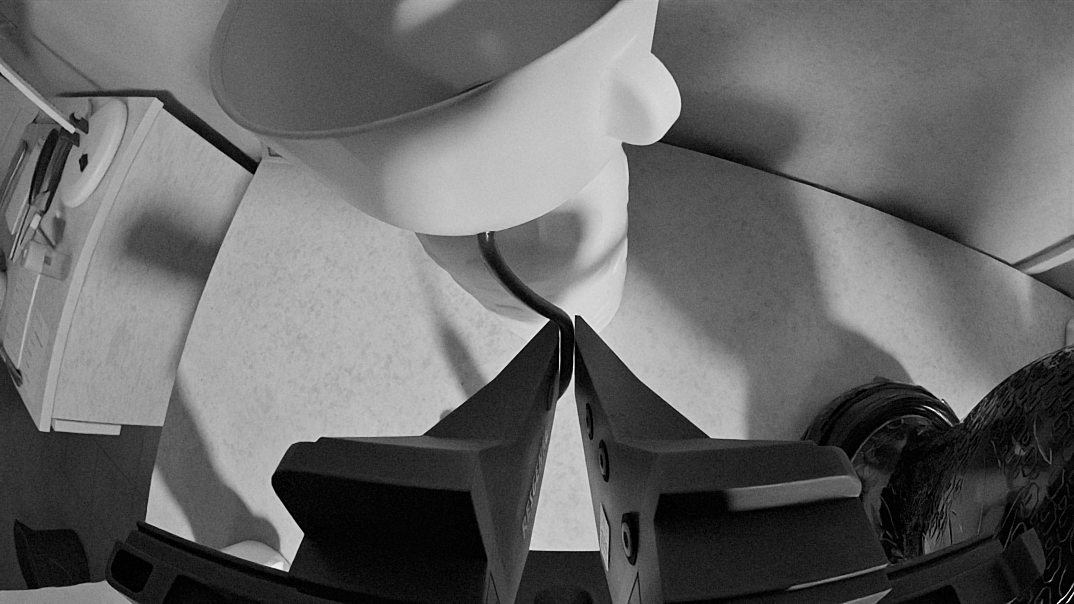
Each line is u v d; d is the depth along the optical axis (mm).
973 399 194
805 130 212
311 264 271
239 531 230
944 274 216
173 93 425
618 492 70
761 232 239
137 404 437
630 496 62
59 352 311
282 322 264
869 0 124
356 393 245
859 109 180
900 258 223
